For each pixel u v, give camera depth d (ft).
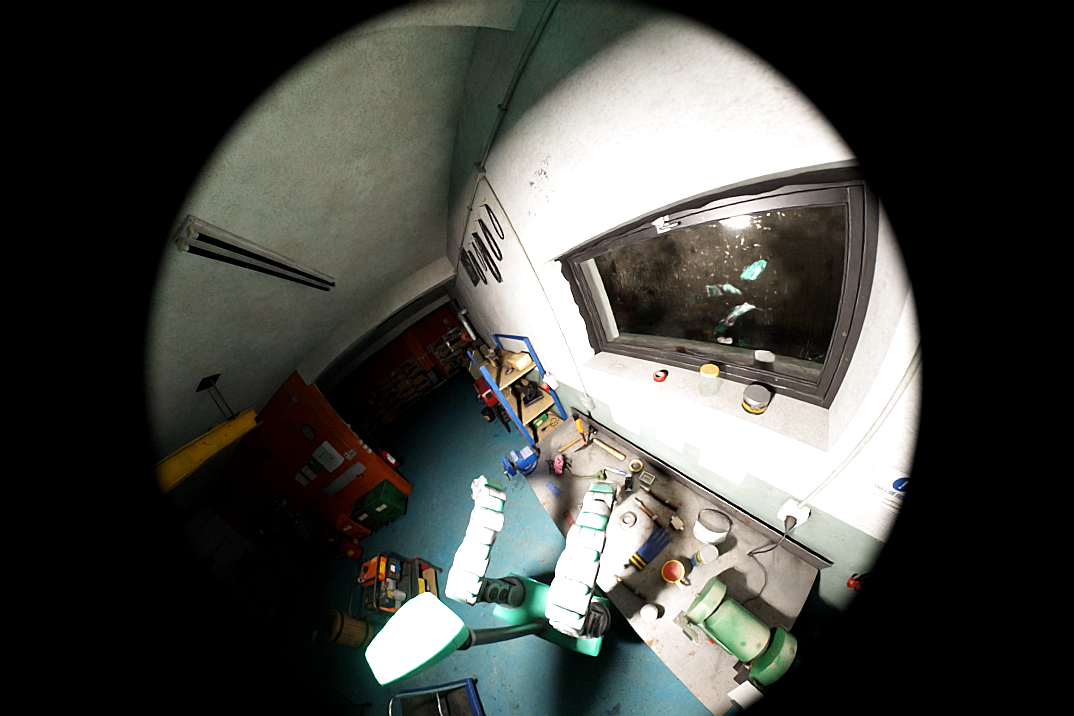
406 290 7.267
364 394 23.389
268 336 2.453
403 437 17.745
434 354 27.231
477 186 2.396
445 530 6.484
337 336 6.212
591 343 3.542
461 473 9.401
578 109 0.682
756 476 1.144
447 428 14.721
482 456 9.922
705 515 1.784
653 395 2.257
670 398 1.999
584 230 1.647
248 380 2.498
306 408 5.910
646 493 2.627
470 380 22.278
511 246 2.970
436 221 4.365
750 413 1.151
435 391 26.709
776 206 0.428
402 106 0.782
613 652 1.589
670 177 0.711
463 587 1.136
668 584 1.341
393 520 7.850
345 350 6.731
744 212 0.663
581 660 1.631
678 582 1.197
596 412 4.174
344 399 21.910
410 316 15.972
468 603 1.154
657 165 0.709
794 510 0.633
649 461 3.000
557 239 2.043
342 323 6.167
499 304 5.484
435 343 26.832
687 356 2.027
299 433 5.801
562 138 0.988
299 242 1.570
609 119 0.636
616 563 1.936
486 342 12.315
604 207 1.287
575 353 3.482
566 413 6.273
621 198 1.107
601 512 1.430
